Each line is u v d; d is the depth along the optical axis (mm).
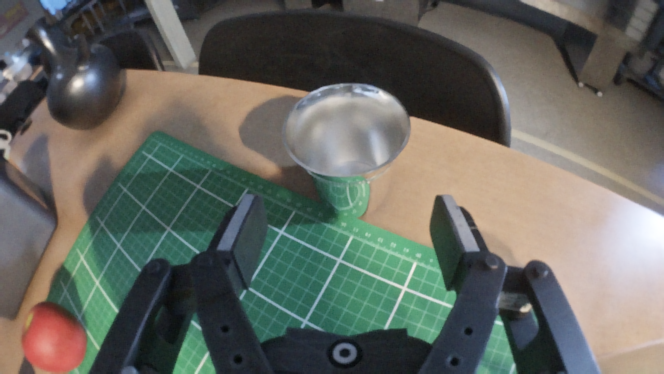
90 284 193
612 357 108
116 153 297
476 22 1789
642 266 138
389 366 53
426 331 158
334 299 178
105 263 206
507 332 74
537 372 52
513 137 1134
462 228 93
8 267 161
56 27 3080
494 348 142
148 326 60
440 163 231
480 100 249
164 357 63
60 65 237
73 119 274
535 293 63
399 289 176
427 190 219
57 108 246
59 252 220
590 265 157
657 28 598
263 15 324
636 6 617
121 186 258
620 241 159
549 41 1638
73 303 181
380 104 179
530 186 207
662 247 138
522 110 1224
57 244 227
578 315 139
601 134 1081
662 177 848
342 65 340
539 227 186
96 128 346
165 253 208
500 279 70
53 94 235
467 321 55
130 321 57
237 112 298
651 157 935
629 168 933
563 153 1048
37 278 200
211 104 315
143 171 265
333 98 186
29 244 195
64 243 227
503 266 74
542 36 1682
